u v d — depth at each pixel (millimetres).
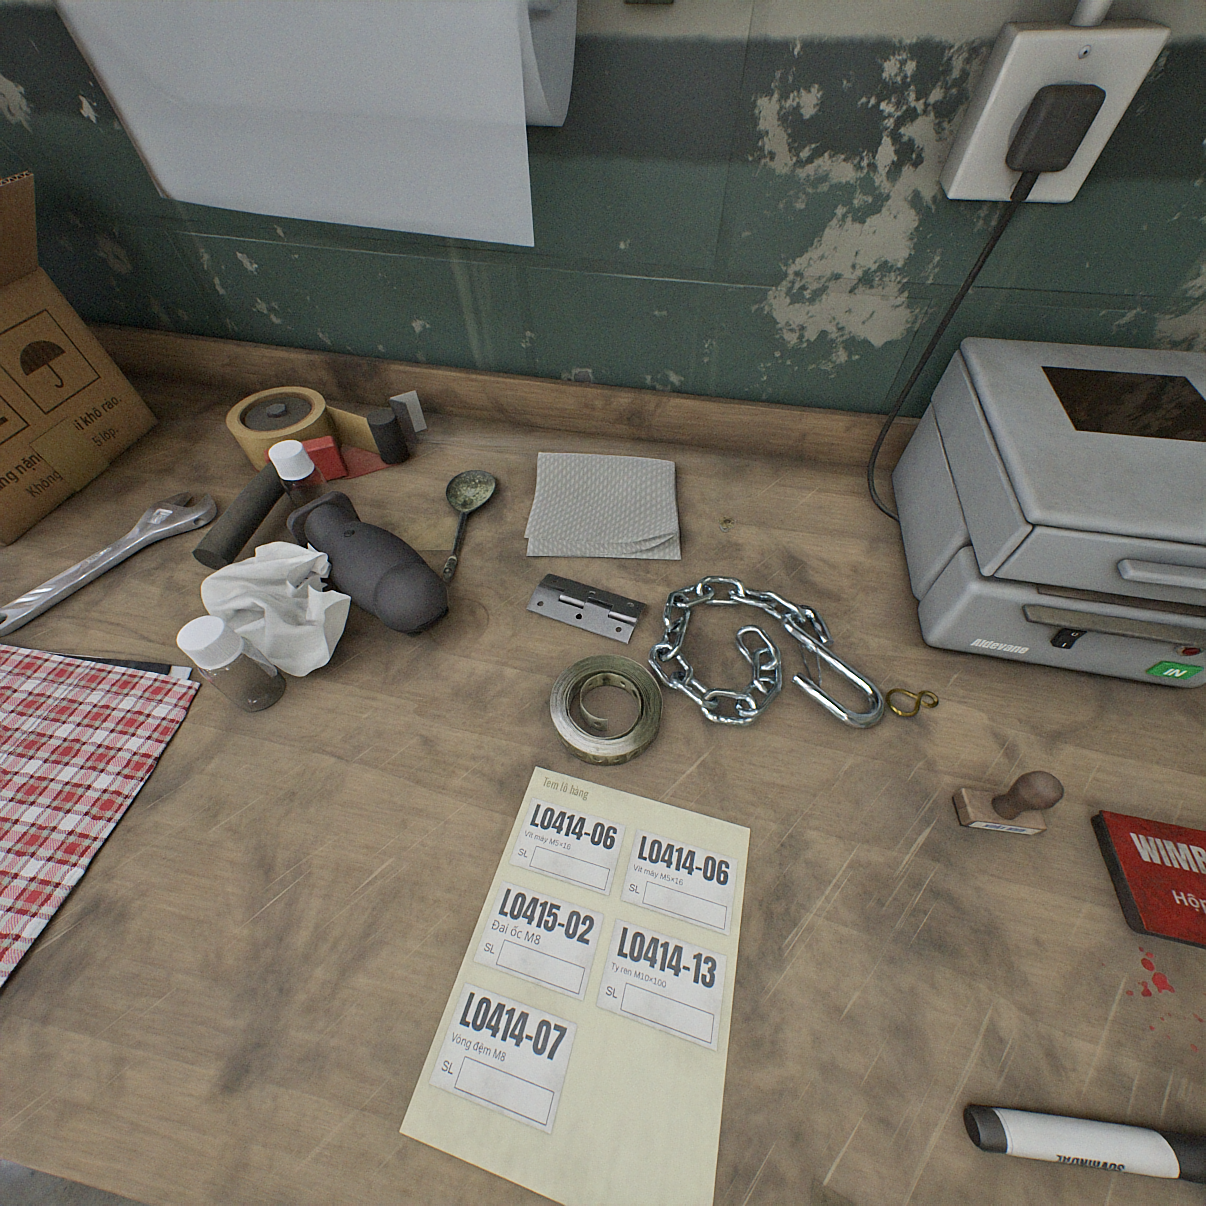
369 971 330
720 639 478
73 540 556
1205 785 399
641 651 470
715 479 614
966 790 378
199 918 348
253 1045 310
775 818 383
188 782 402
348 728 427
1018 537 359
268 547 486
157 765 410
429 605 440
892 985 325
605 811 386
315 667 449
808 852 370
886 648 472
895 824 381
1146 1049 309
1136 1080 301
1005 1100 296
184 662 466
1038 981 327
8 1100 299
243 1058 306
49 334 559
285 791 397
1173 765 408
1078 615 390
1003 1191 276
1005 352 464
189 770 407
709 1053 305
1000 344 472
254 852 371
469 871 363
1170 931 331
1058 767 407
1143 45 342
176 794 396
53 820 379
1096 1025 315
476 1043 308
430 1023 314
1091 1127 280
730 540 554
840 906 350
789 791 395
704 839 374
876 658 466
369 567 448
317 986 326
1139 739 421
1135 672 429
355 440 635
